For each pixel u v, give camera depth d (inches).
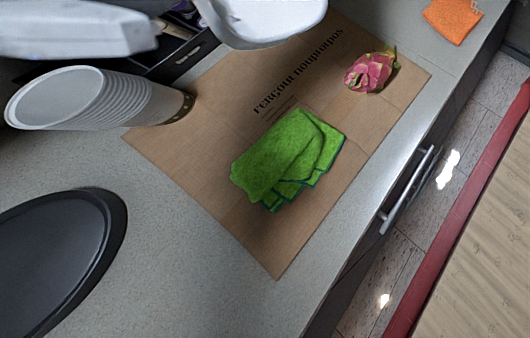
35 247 19.91
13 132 23.02
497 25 36.58
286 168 20.31
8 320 18.76
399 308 42.67
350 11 27.09
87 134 22.86
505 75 61.33
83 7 9.41
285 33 14.26
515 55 60.80
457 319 19.42
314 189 20.96
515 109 52.70
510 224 21.25
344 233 20.12
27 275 19.43
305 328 18.86
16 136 22.91
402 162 21.75
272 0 14.10
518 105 53.01
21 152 22.50
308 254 19.75
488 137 56.11
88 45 9.26
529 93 53.97
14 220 20.46
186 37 23.78
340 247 19.84
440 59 25.14
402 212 51.19
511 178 22.37
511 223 21.28
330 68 24.54
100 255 19.41
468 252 20.62
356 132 22.43
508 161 22.84
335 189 20.94
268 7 14.13
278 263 19.47
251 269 19.56
